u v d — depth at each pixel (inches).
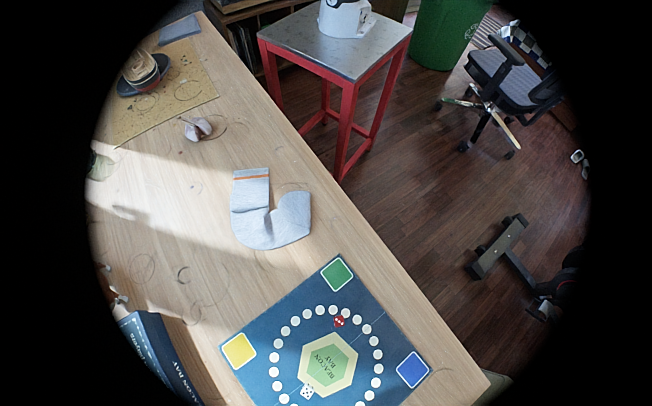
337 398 11.88
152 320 11.72
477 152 59.01
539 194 55.37
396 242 46.75
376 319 13.93
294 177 17.81
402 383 12.44
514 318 41.74
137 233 14.84
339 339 13.29
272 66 30.12
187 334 12.63
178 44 24.13
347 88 24.81
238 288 14.13
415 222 48.97
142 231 14.94
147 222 15.25
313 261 15.27
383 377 12.54
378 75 68.42
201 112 19.85
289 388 11.90
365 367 12.72
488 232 49.43
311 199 17.15
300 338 13.13
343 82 24.57
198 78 21.59
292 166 18.21
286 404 11.50
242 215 16.04
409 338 13.72
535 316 34.59
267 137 19.20
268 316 13.48
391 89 38.43
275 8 44.19
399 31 28.47
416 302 14.69
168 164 17.36
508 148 61.00
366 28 27.34
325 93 48.41
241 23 46.28
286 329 13.27
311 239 15.88
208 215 15.94
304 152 18.87
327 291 14.41
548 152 62.57
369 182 52.17
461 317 41.41
